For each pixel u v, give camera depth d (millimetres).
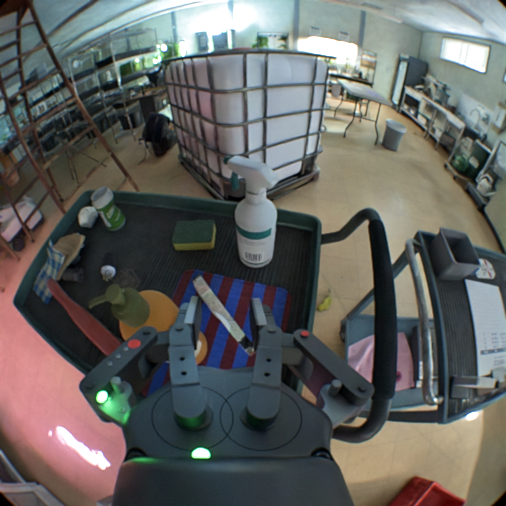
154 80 2356
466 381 210
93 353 333
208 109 1139
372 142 2667
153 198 572
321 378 93
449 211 1792
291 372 331
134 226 543
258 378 79
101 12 1577
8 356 817
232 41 3687
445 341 297
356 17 2792
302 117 1346
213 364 339
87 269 458
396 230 1596
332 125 2961
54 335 341
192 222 499
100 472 525
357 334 927
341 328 1031
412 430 689
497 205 1438
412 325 919
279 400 66
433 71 2657
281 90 1088
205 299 142
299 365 116
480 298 355
